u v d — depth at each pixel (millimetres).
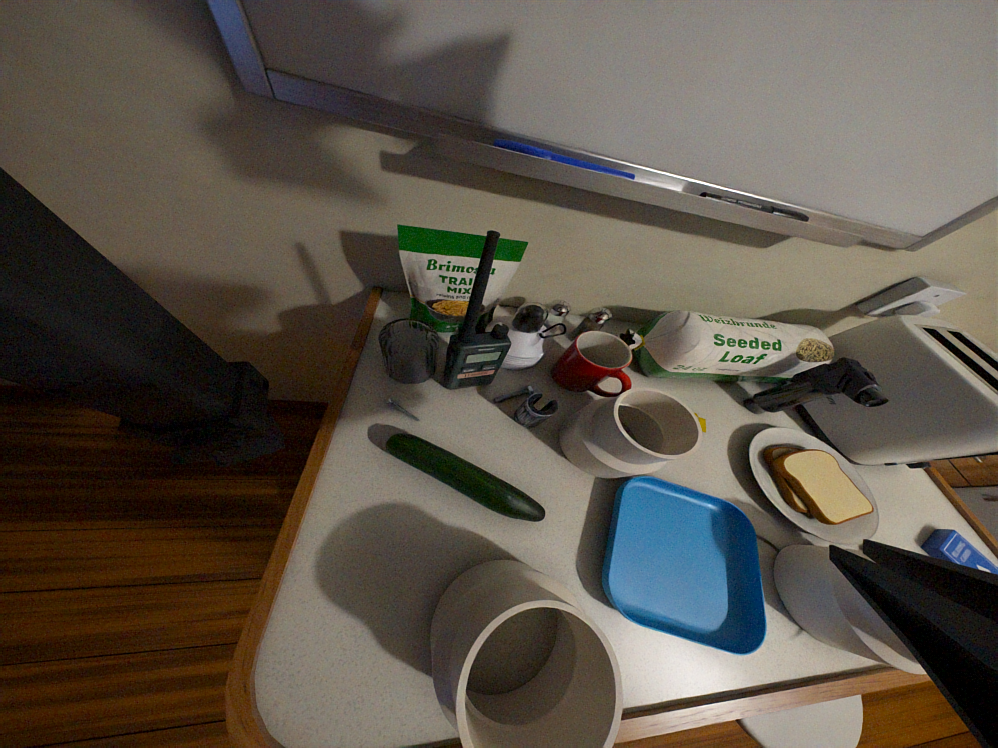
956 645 105
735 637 309
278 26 217
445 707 200
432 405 392
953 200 350
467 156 262
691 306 548
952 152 302
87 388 142
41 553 714
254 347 663
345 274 461
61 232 108
